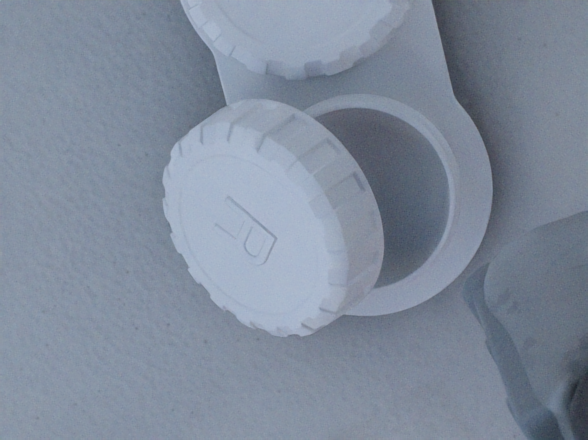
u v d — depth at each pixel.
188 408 0.220
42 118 0.213
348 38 0.192
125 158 0.213
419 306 0.212
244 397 0.218
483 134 0.205
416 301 0.207
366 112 0.205
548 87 0.203
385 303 0.208
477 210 0.203
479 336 0.212
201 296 0.216
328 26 0.192
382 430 0.217
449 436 0.216
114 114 0.212
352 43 0.192
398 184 0.207
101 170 0.214
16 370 0.222
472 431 0.215
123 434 0.222
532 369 0.087
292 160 0.185
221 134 0.191
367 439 0.217
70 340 0.220
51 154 0.214
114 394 0.221
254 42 0.193
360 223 0.189
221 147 0.191
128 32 0.209
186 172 0.198
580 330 0.087
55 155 0.214
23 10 0.210
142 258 0.216
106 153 0.213
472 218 0.204
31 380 0.222
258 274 0.198
